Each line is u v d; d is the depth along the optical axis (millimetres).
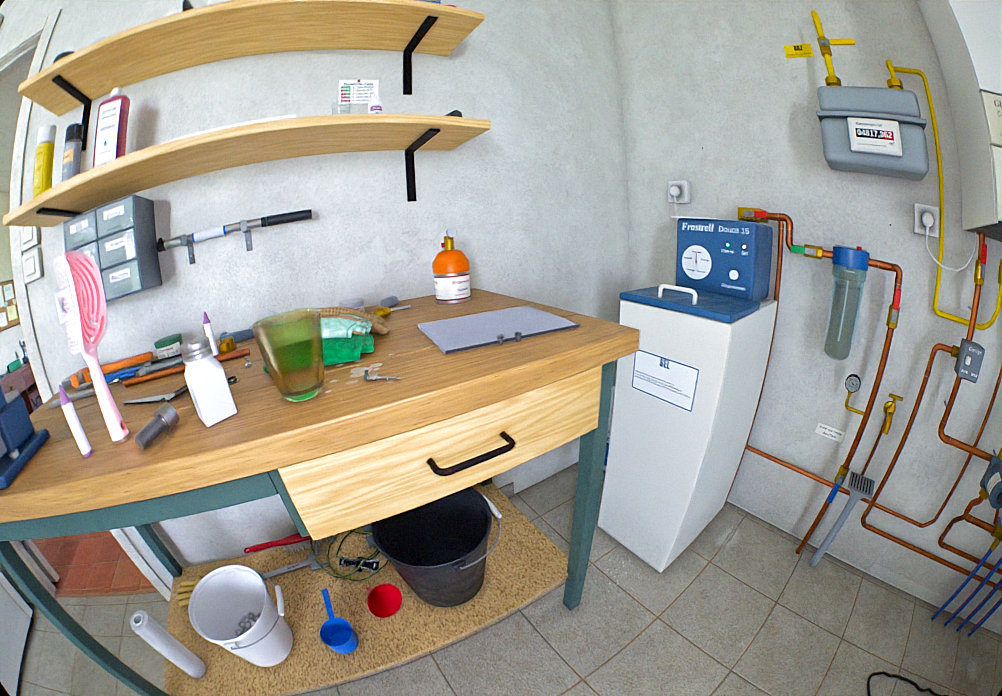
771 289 894
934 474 397
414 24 577
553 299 1217
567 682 596
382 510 395
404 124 601
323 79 630
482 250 1019
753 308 702
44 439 171
